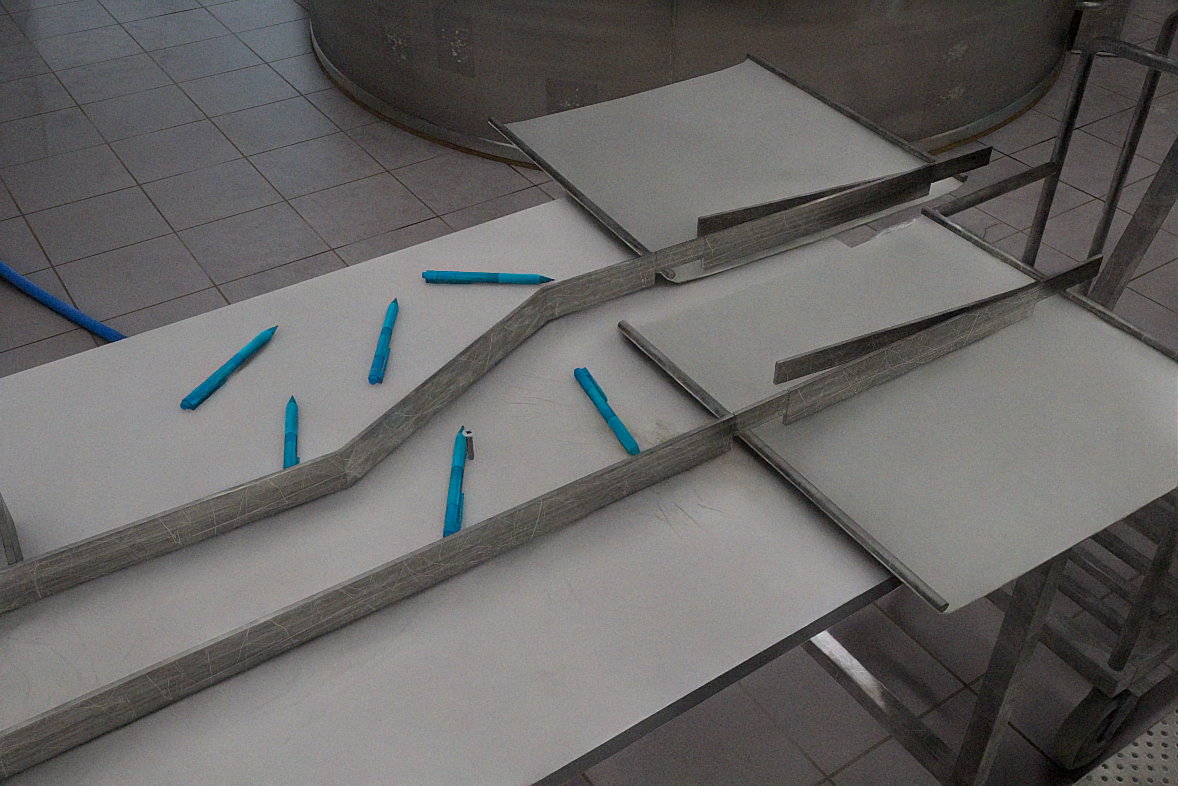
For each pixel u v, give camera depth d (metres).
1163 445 1.012
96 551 0.883
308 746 0.781
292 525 0.944
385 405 1.066
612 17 2.905
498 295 1.208
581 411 1.057
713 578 0.898
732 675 0.836
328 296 1.207
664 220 1.321
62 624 0.865
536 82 3.074
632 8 2.881
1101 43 1.748
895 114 3.143
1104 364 1.101
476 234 1.305
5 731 0.743
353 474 0.974
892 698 1.489
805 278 1.227
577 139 1.482
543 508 0.910
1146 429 1.028
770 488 0.977
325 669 0.831
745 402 1.060
